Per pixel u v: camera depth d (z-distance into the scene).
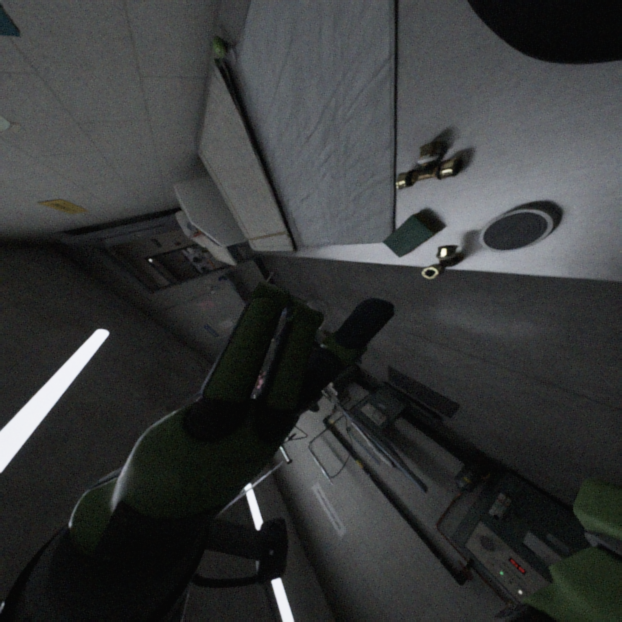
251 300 0.079
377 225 0.379
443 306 1.275
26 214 1.091
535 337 0.980
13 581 0.603
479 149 0.218
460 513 2.037
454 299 1.182
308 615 1.475
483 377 1.411
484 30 0.170
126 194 1.214
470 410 1.789
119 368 1.690
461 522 1.921
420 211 0.306
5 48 0.330
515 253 0.252
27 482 0.773
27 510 0.724
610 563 0.204
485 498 1.865
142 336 2.467
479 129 0.208
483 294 1.035
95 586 0.061
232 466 0.055
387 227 0.366
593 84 0.151
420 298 1.377
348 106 0.284
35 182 0.781
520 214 0.215
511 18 0.149
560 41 0.130
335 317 2.779
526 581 1.380
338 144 0.332
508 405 1.405
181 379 2.513
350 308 2.262
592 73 0.149
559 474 1.466
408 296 1.451
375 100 0.256
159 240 4.610
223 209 1.109
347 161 0.340
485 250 0.275
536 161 0.194
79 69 0.396
